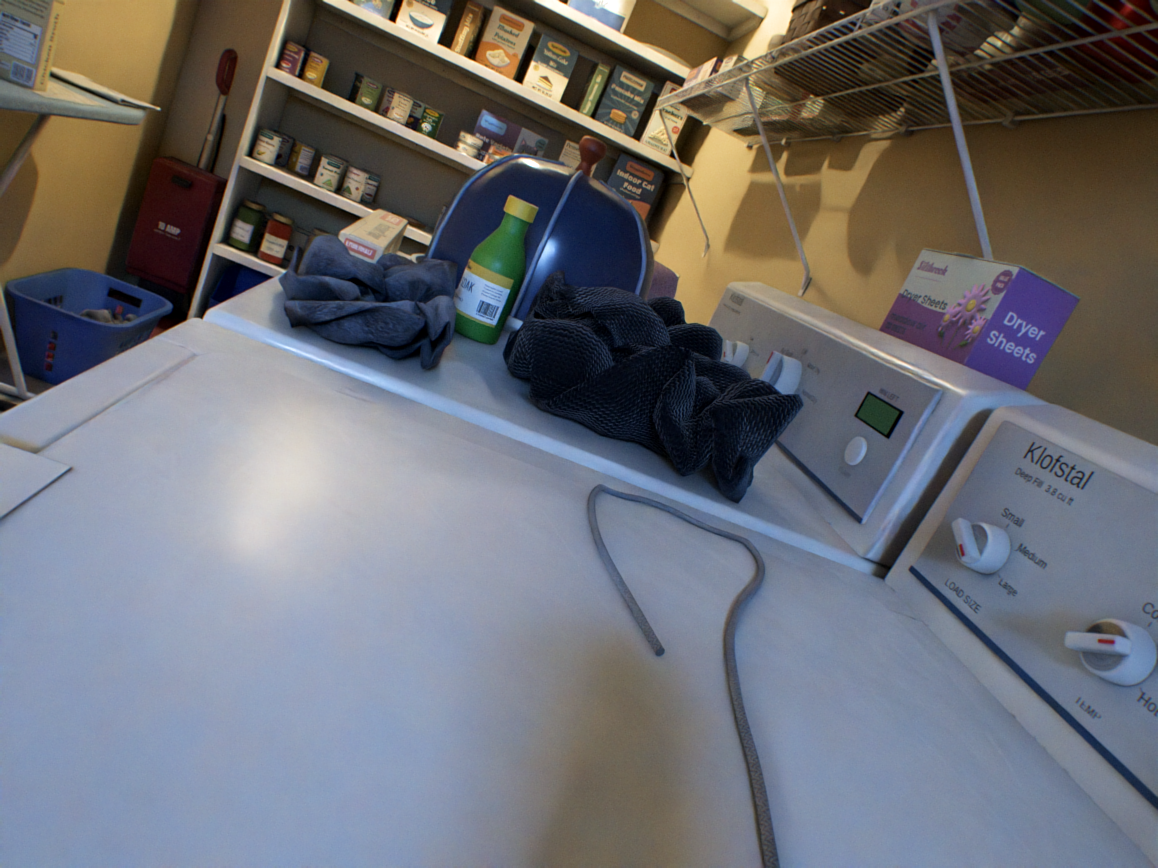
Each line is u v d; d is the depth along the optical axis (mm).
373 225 933
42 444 298
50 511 243
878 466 690
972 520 560
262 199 3004
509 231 792
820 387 839
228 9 2777
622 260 954
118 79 2406
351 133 2959
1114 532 450
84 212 2524
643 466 641
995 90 1050
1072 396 843
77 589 216
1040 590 484
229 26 2796
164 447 311
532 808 214
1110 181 901
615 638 324
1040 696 456
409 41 2552
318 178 2701
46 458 267
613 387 629
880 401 722
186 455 312
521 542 373
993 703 478
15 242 2190
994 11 833
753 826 247
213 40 2805
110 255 2844
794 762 294
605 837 215
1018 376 733
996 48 919
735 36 2883
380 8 2598
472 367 704
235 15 2786
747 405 614
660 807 237
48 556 224
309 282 582
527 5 2719
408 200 3062
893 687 402
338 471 359
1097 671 410
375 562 299
